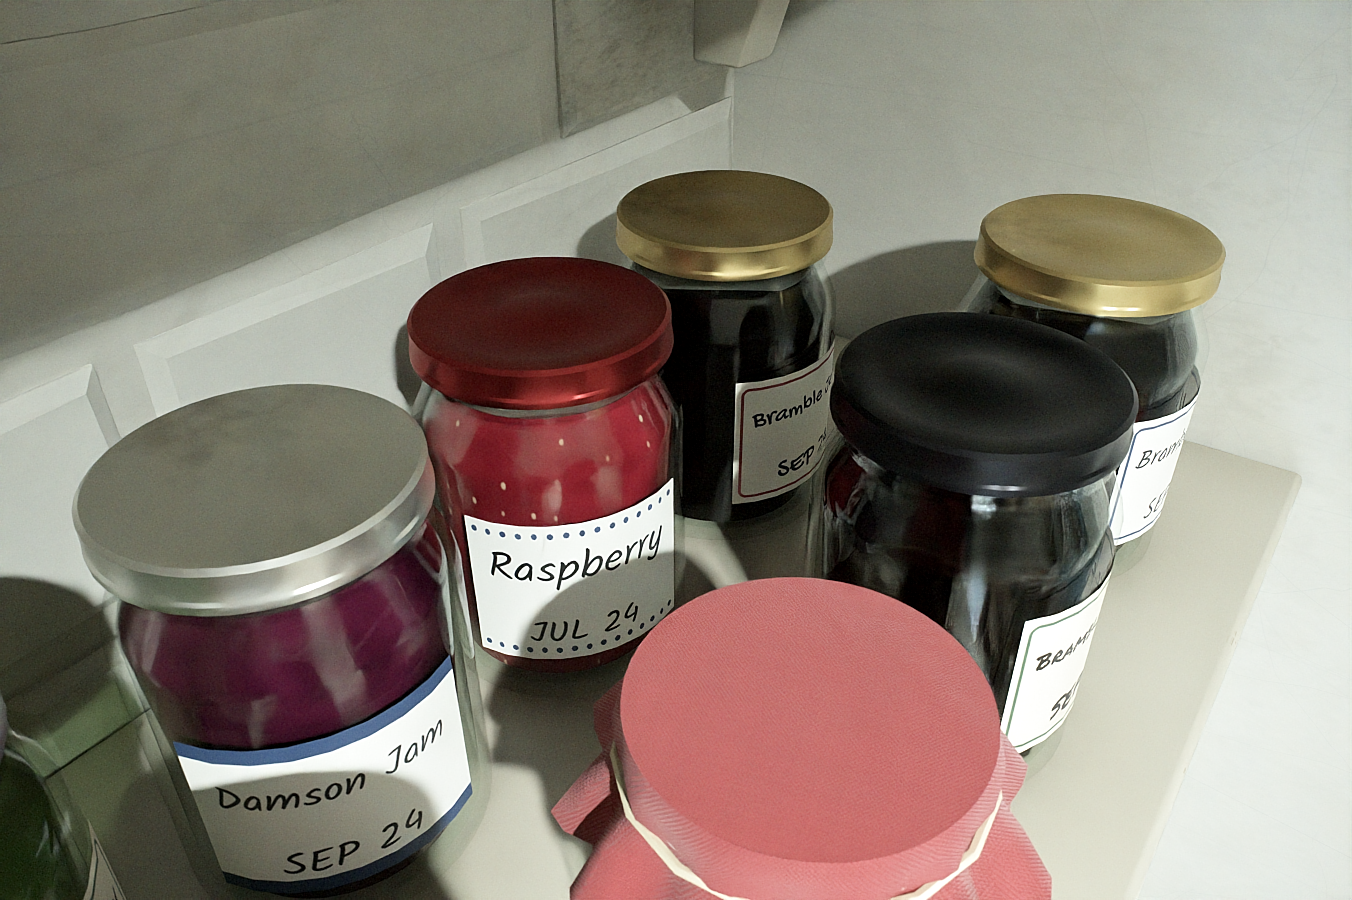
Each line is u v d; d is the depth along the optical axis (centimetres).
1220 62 35.1
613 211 41.2
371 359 33.5
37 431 25.6
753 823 15.6
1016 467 21.8
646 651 18.5
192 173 26.6
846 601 19.5
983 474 22.0
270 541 19.5
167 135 25.8
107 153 24.8
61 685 28.4
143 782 27.9
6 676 27.4
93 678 29.0
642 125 41.5
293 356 31.0
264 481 21.0
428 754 23.2
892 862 15.2
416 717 22.4
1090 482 22.5
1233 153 36.1
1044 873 17.8
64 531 27.0
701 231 31.5
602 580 27.9
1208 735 47.3
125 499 20.7
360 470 21.5
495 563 27.4
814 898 15.4
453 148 33.4
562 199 38.5
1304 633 42.6
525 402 24.9
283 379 31.0
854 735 16.9
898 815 15.7
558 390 24.9
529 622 28.3
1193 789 49.1
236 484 21.0
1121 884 25.4
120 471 21.4
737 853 15.3
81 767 28.3
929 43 40.3
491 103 34.1
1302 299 37.0
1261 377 39.0
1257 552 35.5
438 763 23.6
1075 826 26.7
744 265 30.5
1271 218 36.4
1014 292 30.0
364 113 30.3
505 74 34.2
